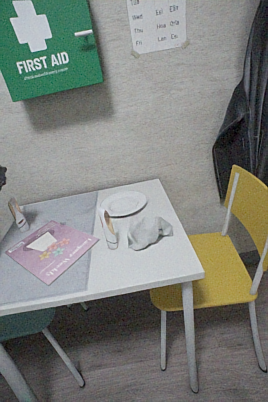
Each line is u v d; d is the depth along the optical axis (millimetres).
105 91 905
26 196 1094
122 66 867
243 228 1301
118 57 852
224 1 803
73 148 1002
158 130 995
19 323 853
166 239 698
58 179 1066
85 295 574
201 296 820
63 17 687
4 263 738
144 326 1218
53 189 1088
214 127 1010
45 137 970
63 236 799
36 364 1145
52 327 1306
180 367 1017
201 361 1023
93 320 1303
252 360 1003
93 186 1098
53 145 989
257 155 1068
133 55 852
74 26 699
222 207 1219
